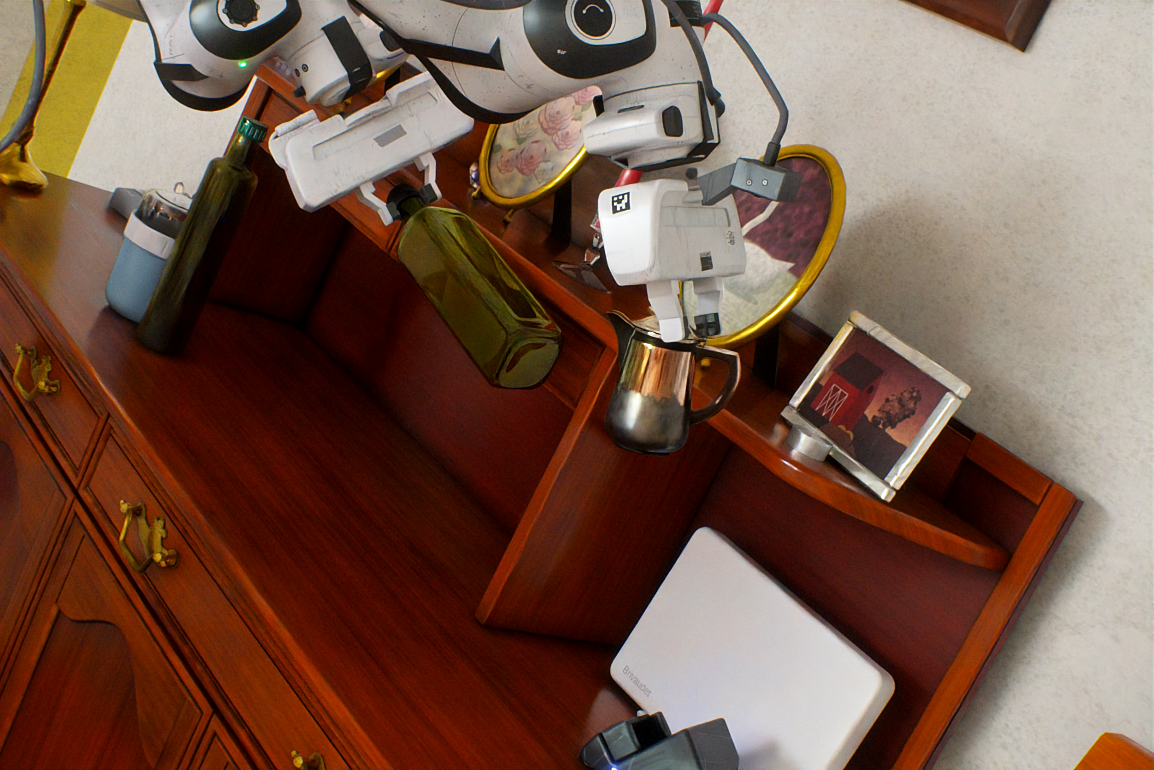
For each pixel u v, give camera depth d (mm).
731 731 1524
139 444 1668
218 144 2755
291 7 1636
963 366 1584
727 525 1691
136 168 2962
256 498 1660
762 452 1390
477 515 1937
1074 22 1570
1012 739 1460
